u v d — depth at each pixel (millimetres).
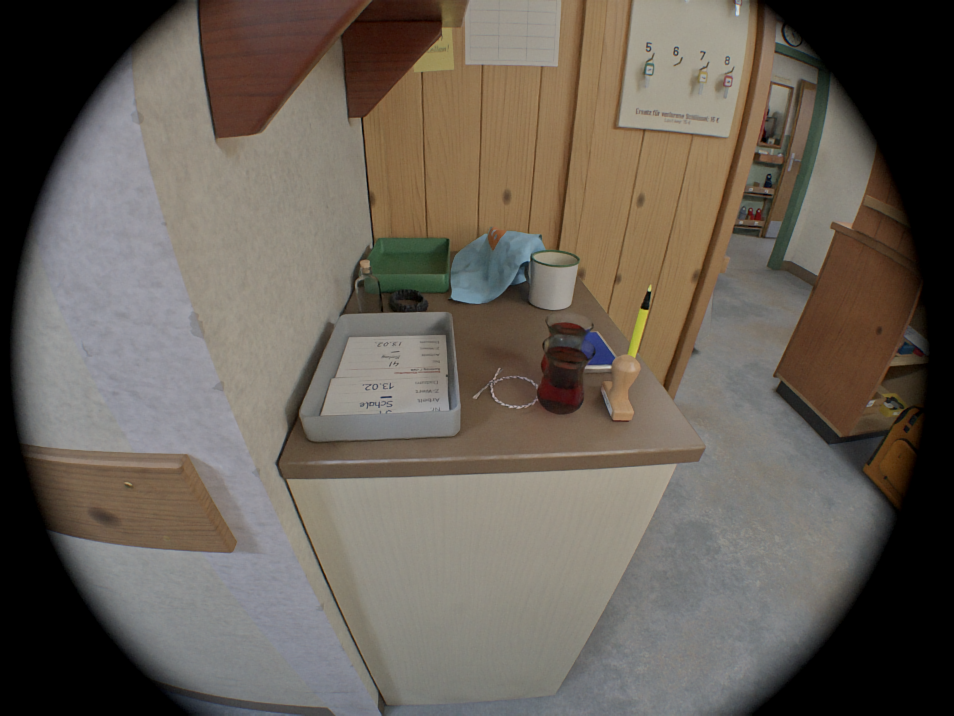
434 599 588
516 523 488
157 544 400
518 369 550
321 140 578
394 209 1002
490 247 808
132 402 314
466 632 666
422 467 414
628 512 493
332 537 483
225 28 246
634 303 1194
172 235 247
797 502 1451
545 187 995
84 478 339
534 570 556
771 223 4741
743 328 2698
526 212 1027
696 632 1070
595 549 537
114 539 396
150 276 256
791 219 3506
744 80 864
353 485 431
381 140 891
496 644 708
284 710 857
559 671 833
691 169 985
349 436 420
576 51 830
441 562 528
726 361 2331
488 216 1027
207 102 276
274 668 668
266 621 548
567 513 484
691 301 1201
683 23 785
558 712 913
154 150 222
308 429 411
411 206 1001
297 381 483
